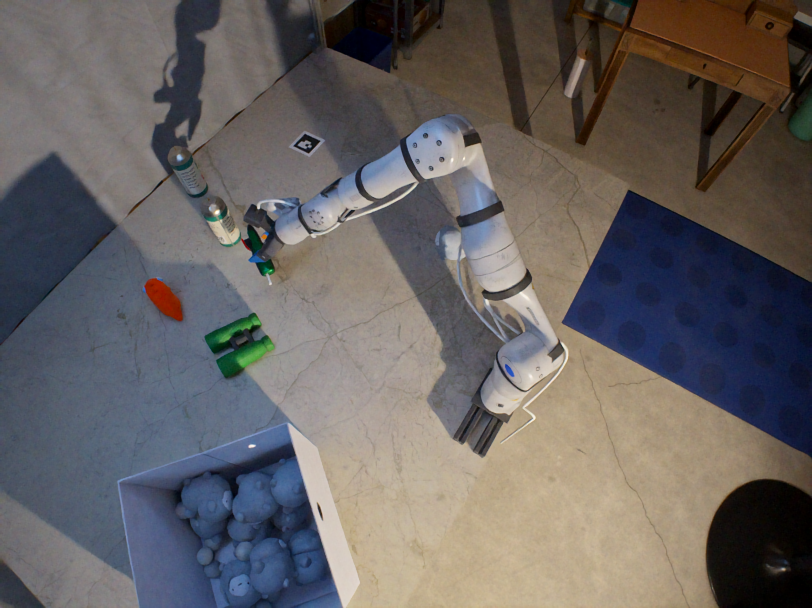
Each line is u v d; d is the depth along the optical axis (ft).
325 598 2.880
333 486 3.441
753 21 6.490
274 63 5.281
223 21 4.306
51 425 3.567
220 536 3.110
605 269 7.253
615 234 7.565
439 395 3.774
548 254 4.402
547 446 6.087
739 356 6.620
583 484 5.868
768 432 6.158
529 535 5.586
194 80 4.392
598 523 5.650
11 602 4.984
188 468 2.705
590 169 4.904
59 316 4.012
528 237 4.485
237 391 3.752
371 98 5.325
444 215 4.581
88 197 4.021
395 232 4.479
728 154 7.294
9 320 3.867
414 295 4.179
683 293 7.073
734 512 5.613
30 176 3.445
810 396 6.366
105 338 3.929
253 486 2.869
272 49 5.125
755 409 6.291
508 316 4.103
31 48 2.942
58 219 3.866
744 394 6.382
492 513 5.702
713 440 6.125
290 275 4.247
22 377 3.741
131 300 4.101
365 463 3.523
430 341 3.984
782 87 5.984
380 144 4.994
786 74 6.083
